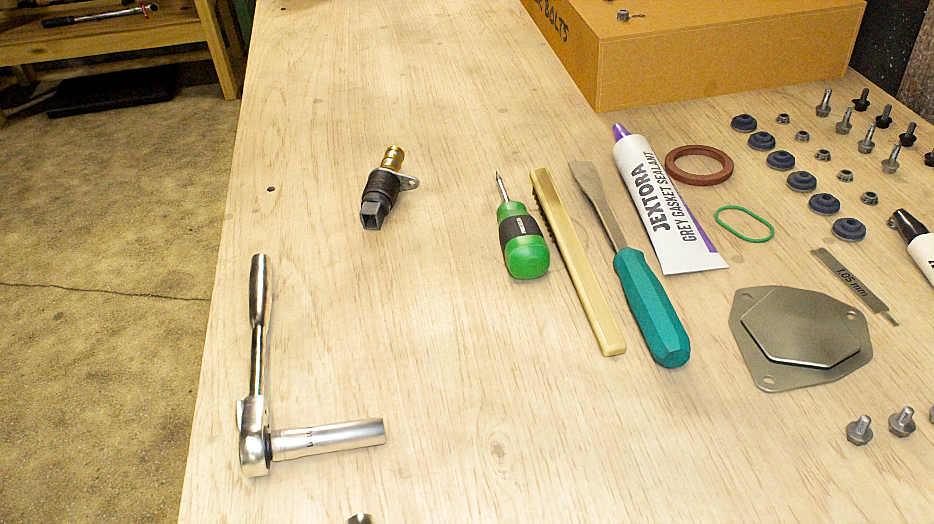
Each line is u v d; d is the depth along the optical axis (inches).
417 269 21.21
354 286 20.79
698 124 26.73
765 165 24.36
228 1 107.70
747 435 16.06
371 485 15.65
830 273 20.01
